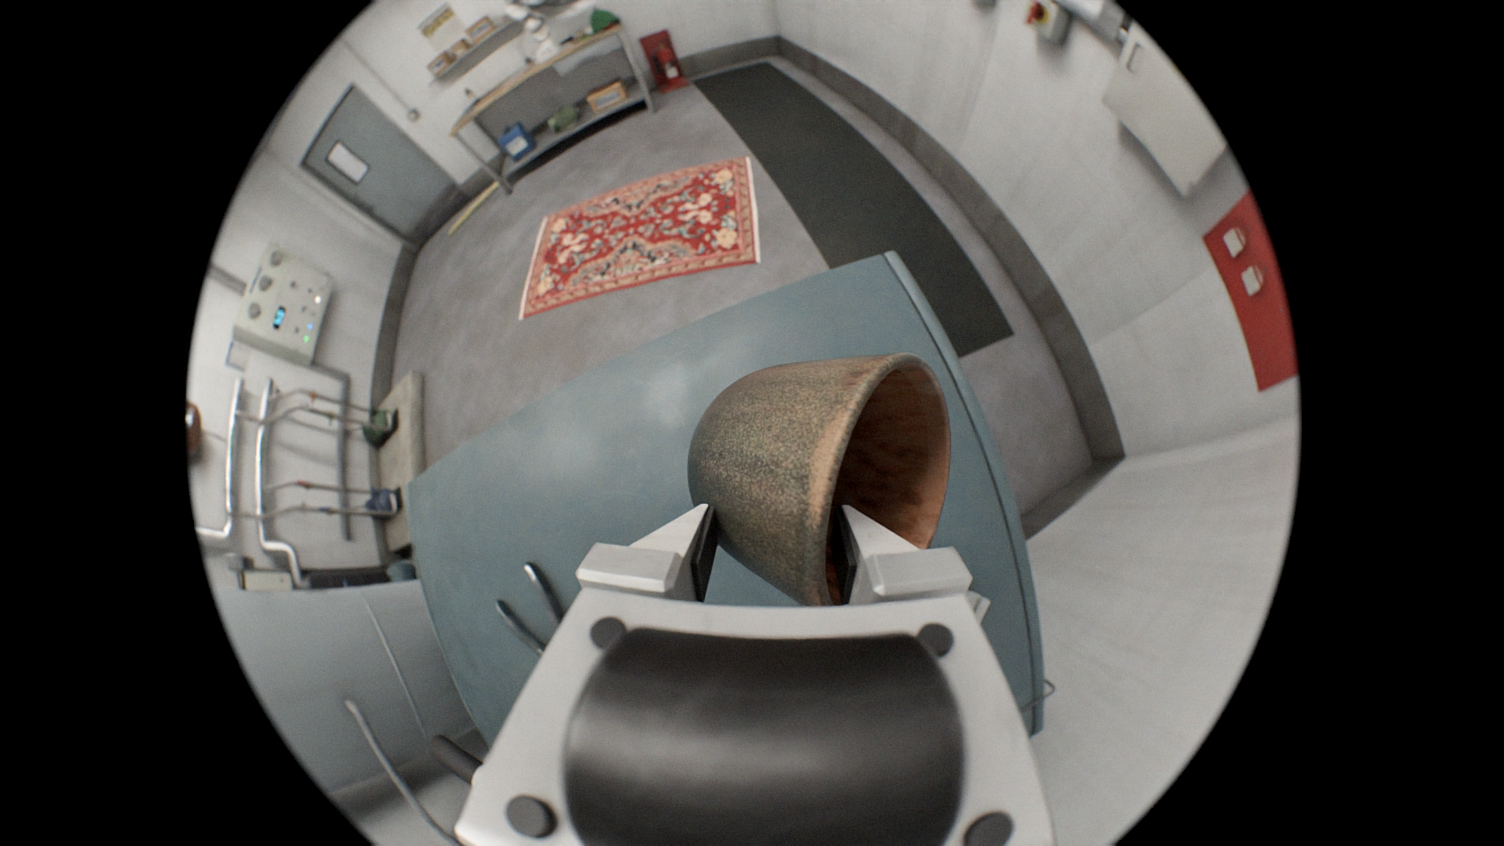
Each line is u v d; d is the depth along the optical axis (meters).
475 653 0.331
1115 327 0.738
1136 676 0.148
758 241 1.510
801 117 1.672
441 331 1.855
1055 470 1.095
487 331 1.727
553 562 0.336
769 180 1.584
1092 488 0.845
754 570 0.097
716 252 1.523
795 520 0.072
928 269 1.351
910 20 0.694
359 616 0.325
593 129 2.036
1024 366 1.202
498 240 1.915
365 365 1.626
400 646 0.378
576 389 0.369
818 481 0.068
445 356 1.786
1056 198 0.757
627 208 1.693
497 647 0.327
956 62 0.717
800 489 0.072
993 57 0.530
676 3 1.221
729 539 0.099
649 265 1.573
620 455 0.345
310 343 0.930
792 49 1.733
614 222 1.686
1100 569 0.459
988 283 1.295
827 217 1.476
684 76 2.008
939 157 1.294
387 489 1.409
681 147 1.762
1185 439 0.458
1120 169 0.378
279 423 0.667
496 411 1.592
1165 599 0.204
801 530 0.070
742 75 1.906
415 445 1.594
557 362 1.568
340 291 1.295
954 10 0.453
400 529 1.457
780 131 1.664
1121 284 0.631
